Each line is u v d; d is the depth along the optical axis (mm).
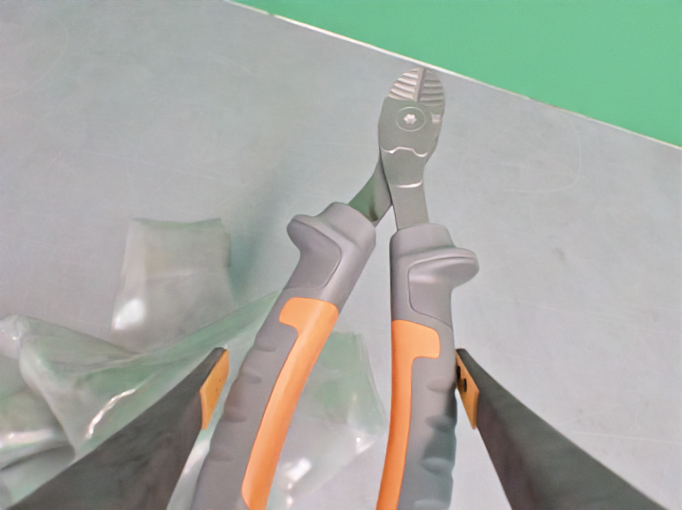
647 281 431
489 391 143
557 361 379
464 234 436
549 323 397
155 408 132
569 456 112
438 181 466
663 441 355
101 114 463
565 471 106
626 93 513
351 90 523
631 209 476
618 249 447
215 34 547
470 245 430
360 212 185
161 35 536
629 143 529
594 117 542
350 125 494
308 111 497
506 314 397
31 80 476
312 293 167
